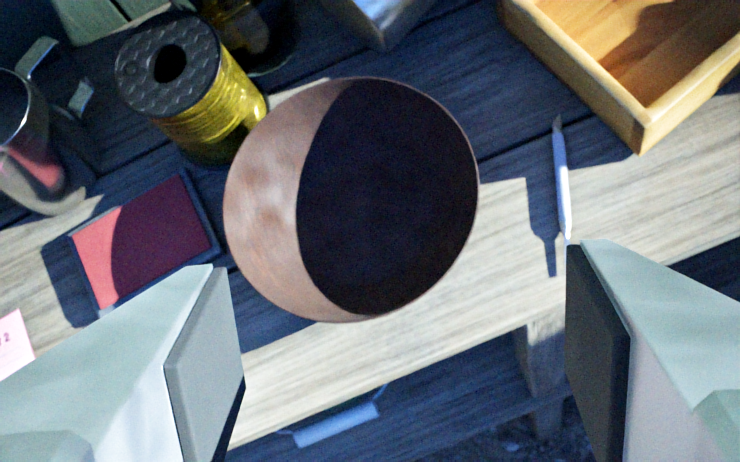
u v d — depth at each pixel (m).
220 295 0.121
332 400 0.639
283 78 0.666
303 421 1.076
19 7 0.634
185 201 0.656
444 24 0.648
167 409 0.100
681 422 0.079
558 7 0.623
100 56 0.697
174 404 0.102
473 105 0.638
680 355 0.087
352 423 0.928
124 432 0.085
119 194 0.681
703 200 0.603
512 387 1.036
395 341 0.632
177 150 0.676
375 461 1.056
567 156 0.623
